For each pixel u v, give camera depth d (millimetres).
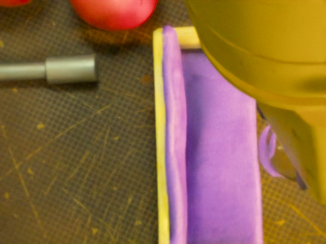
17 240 717
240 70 226
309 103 239
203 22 213
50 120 730
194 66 685
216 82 681
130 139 726
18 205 721
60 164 725
